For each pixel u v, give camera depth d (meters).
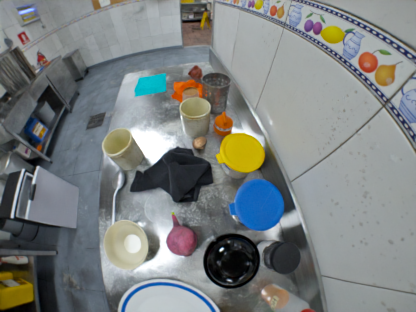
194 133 0.469
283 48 0.248
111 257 0.258
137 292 0.239
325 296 0.165
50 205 0.773
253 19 0.304
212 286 0.269
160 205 0.374
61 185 0.959
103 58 2.562
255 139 0.394
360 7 0.070
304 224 0.258
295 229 0.282
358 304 0.094
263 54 0.324
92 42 2.139
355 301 0.102
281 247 0.228
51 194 0.814
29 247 0.763
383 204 0.104
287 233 0.315
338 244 0.178
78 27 1.721
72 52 1.902
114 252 0.278
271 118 0.370
